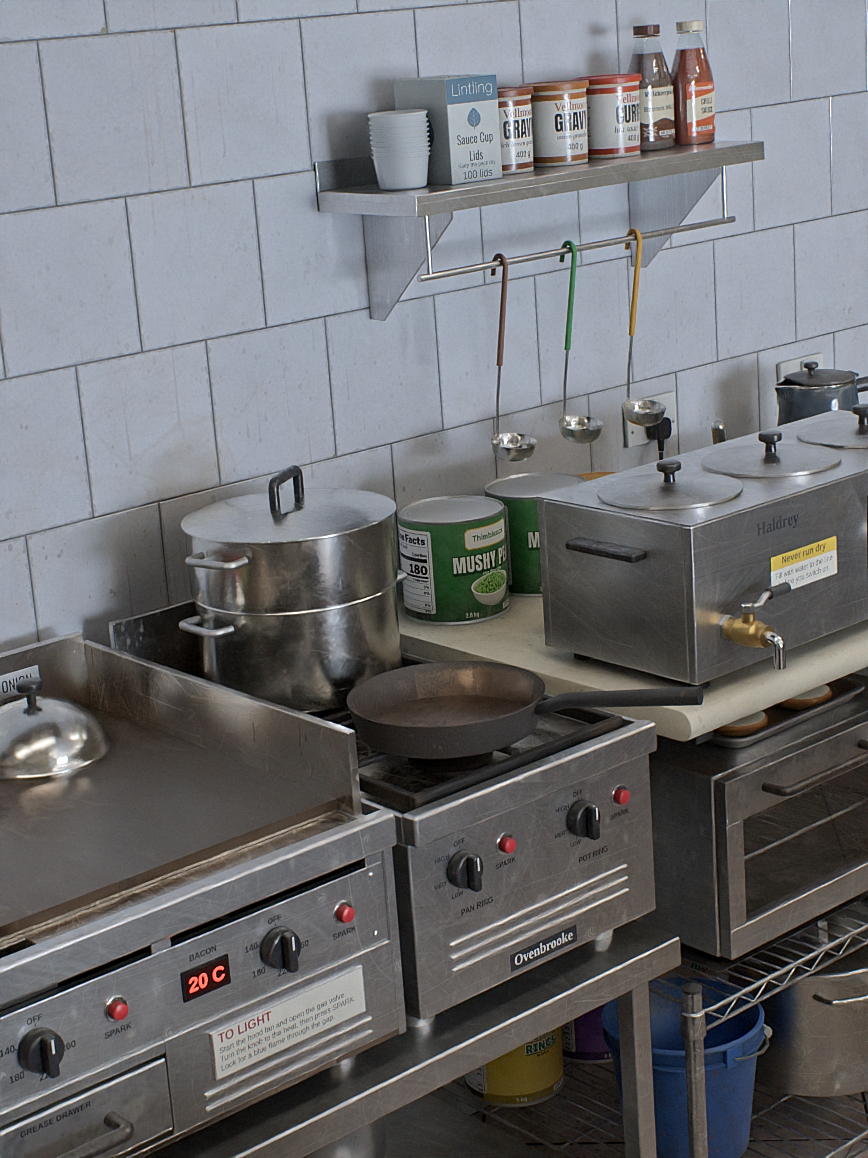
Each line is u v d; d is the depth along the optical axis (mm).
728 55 3429
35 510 2711
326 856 2247
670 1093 2920
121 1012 2105
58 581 2751
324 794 2378
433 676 2660
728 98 3445
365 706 2600
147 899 2175
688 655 2613
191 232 2800
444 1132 3002
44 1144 2075
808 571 2723
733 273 3522
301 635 2618
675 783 2844
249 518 2646
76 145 2666
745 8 3438
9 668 2645
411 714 2601
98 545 2782
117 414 2769
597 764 2506
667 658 2642
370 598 2648
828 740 2908
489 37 3088
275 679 2635
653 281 3398
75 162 2668
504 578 3027
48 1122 2074
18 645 2726
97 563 2786
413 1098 2380
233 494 2914
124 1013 2108
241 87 2816
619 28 3258
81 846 2282
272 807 2351
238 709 2473
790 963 3115
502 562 3017
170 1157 2229
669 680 2702
